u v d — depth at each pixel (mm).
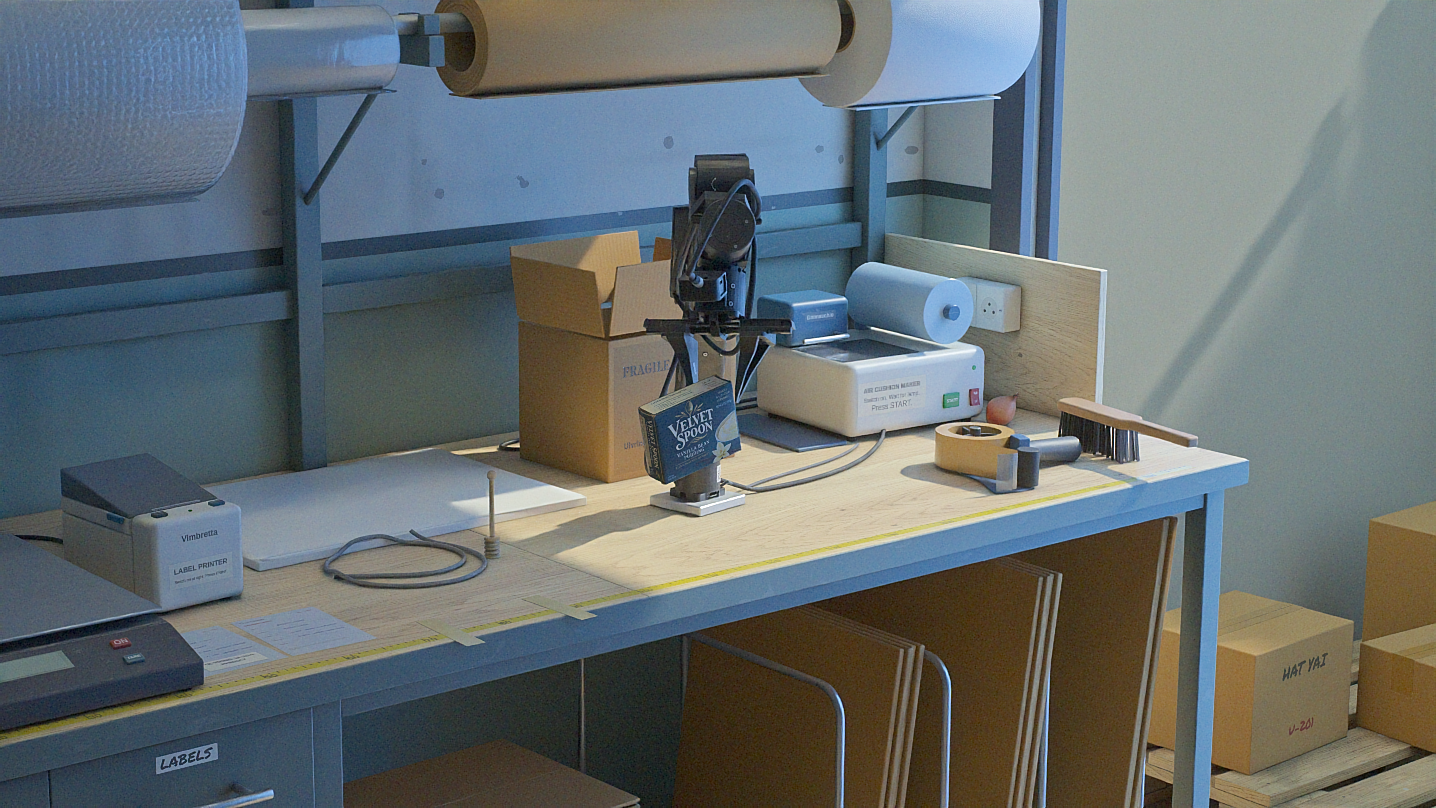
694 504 3307
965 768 3648
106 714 2533
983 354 3827
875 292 3850
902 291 3804
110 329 3294
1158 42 4571
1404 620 4888
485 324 3717
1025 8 3689
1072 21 4416
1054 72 4076
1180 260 4713
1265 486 4996
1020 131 4057
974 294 3939
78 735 2496
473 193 3665
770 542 3177
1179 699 3728
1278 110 4824
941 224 4225
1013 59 3708
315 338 3478
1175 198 4674
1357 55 4952
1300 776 4382
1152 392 4725
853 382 3685
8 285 3228
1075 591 3789
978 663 3632
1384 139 5055
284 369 3510
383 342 3607
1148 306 4676
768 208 4034
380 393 3619
